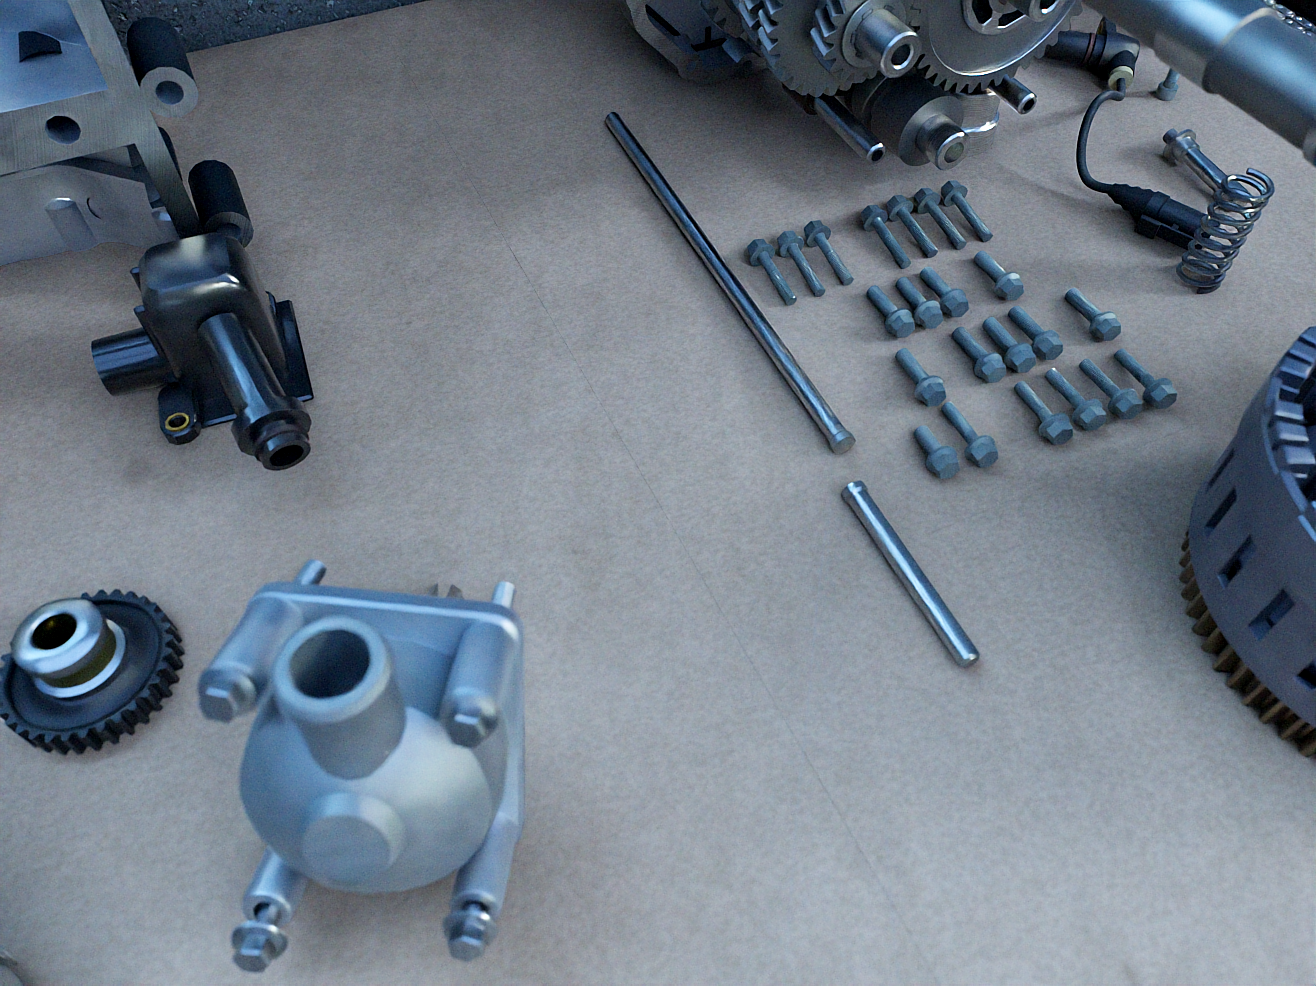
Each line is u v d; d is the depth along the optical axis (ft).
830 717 0.984
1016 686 1.004
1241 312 1.342
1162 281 1.382
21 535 1.124
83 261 1.418
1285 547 0.861
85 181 1.361
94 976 0.843
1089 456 1.189
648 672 1.016
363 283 1.386
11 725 0.951
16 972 0.845
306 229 1.461
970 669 1.016
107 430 1.221
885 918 0.869
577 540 1.117
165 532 1.126
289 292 1.376
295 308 1.355
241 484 1.168
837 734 0.973
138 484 1.169
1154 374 1.272
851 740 0.969
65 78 1.126
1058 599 1.067
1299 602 0.867
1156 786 0.940
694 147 1.584
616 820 0.923
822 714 0.986
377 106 1.661
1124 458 1.187
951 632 1.017
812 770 0.952
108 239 1.441
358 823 0.713
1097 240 1.437
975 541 1.114
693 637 1.041
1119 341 1.309
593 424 1.224
